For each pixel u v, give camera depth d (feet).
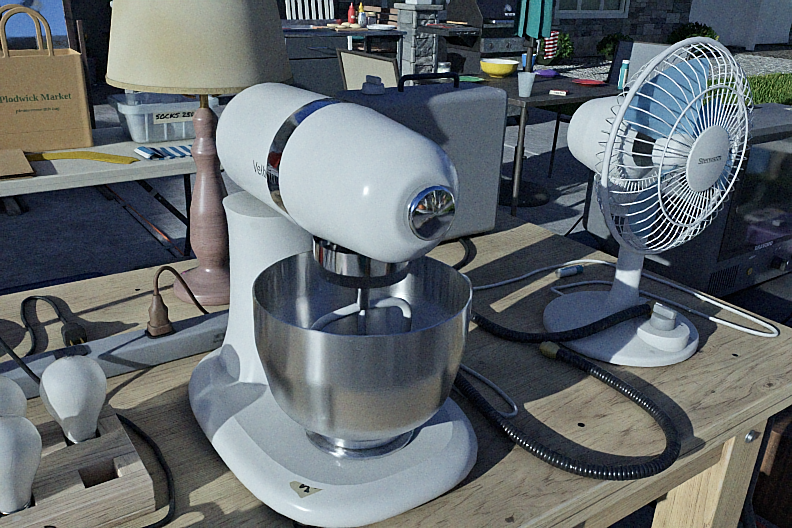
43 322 3.178
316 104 2.037
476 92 3.988
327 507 2.011
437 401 2.079
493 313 3.416
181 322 2.983
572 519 2.251
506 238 4.397
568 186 15.966
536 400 2.727
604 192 2.677
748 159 4.140
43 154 7.402
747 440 3.245
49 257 11.159
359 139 1.820
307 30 17.432
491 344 3.128
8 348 2.458
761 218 4.467
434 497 2.142
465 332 2.072
